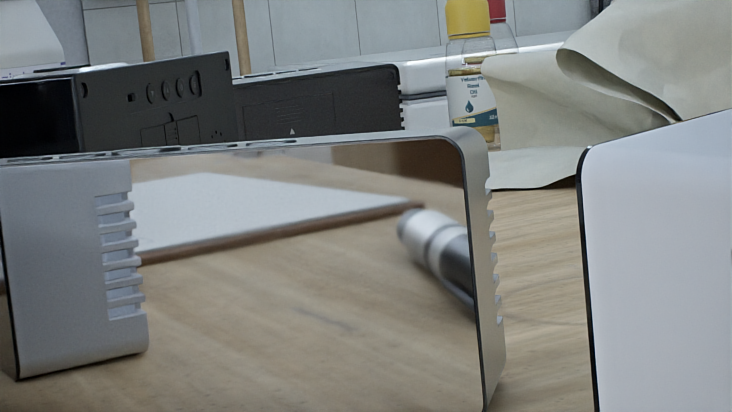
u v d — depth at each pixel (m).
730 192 0.188
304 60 2.835
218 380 0.276
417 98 2.225
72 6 2.618
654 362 0.200
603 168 0.201
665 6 0.569
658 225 0.196
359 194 0.258
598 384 0.207
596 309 0.205
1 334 0.293
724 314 0.191
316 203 0.262
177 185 0.272
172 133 0.509
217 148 0.275
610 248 0.202
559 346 0.315
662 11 0.568
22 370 0.292
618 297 0.202
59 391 0.290
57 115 0.438
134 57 2.668
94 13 2.625
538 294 0.372
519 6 3.066
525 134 0.668
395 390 0.263
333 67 0.667
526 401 0.274
